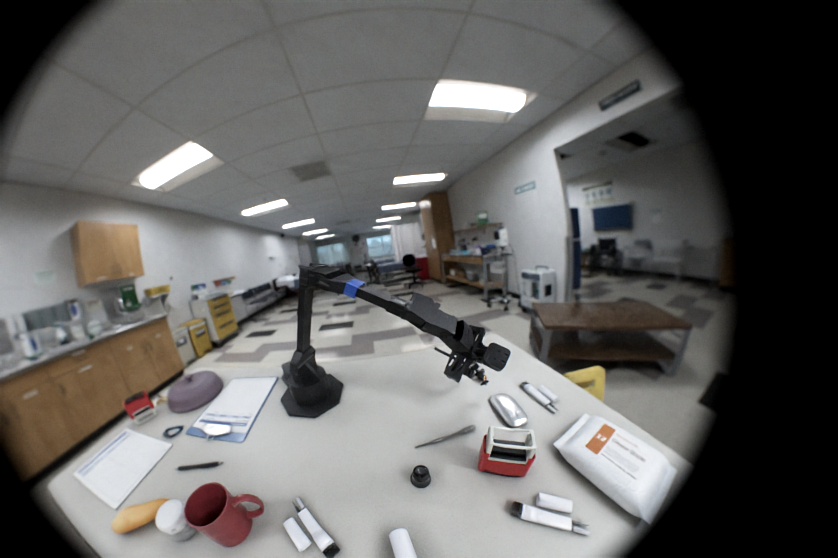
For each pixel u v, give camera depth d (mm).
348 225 8503
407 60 889
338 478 271
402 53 827
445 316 363
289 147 1906
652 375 452
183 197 2249
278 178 2653
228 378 676
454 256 3914
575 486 114
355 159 2507
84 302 1070
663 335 596
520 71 795
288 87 1042
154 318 1616
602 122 714
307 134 1730
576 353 920
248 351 2548
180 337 2105
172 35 357
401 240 7396
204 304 2656
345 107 1399
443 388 478
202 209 2940
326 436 383
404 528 162
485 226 3103
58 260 804
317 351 2331
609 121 654
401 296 4404
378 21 582
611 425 142
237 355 2436
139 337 1397
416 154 2507
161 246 2253
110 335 1065
